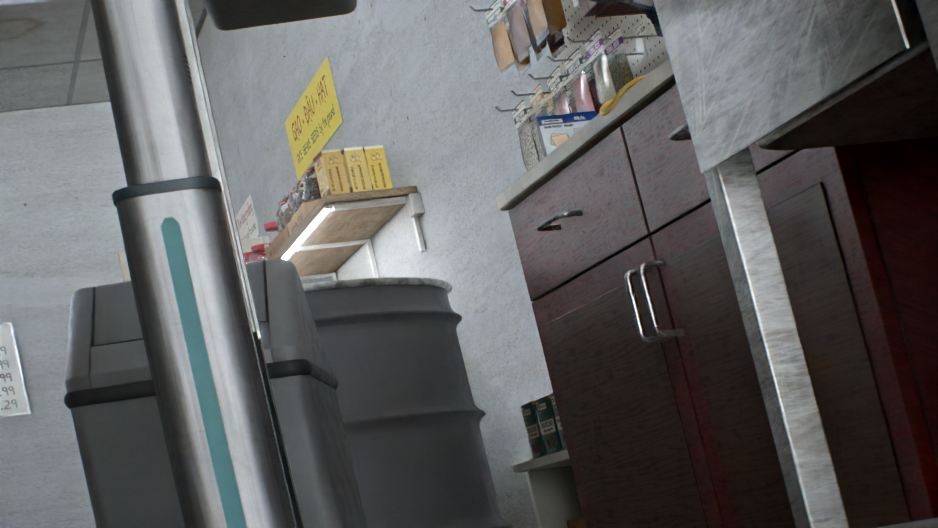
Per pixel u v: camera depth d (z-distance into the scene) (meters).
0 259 9.469
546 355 3.229
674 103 2.512
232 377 2.212
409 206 5.596
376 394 3.776
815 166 2.160
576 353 3.070
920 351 2.073
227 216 2.297
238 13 2.436
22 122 9.636
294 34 6.823
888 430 2.103
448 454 3.834
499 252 4.953
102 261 9.562
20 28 8.267
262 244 7.251
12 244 9.496
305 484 3.089
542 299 3.194
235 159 8.440
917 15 1.539
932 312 2.086
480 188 5.008
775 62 1.703
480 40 4.773
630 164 2.706
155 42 2.294
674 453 2.737
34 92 9.354
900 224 2.101
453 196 5.262
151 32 2.296
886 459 2.116
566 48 4.092
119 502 3.099
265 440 2.211
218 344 2.217
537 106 3.904
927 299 2.088
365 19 5.822
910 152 2.122
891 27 1.493
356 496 3.369
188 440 2.198
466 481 3.852
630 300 2.687
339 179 5.597
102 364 3.152
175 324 2.221
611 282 2.866
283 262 3.316
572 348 3.084
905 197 2.109
